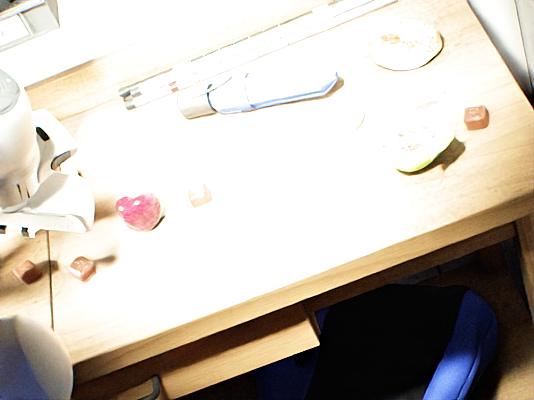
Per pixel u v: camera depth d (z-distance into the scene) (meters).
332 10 1.629
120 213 1.439
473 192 1.320
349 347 1.915
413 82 1.495
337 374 1.888
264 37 1.639
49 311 1.429
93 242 1.493
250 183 1.467
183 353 1.412
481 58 1.481
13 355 0.899
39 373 0.905
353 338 1.928
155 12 1.637
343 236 1.343
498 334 1.969
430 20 1.575
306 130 1.502
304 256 1.342
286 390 1.847
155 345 1.355
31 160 1.186
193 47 1.669
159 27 1.656
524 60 1.830
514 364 1.915
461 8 1.570
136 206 1.427
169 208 1.488
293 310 1.394
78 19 1.621
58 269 1.480
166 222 1.471
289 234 1.377
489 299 2.028
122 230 1.490
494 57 1.474
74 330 1.390
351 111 1.475
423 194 1.346
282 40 1.640
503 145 1.356
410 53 1.497
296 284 1.326
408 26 1.527
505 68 1.452
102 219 1.520
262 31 1.650
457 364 1.713
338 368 1.901
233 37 1.670
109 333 1.365
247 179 1.475
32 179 1.209
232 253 1.388
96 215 1.530
